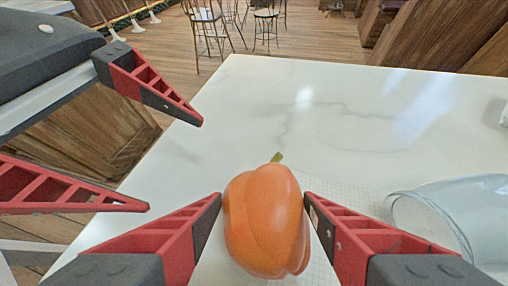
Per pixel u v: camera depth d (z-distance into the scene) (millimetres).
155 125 1391
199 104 290
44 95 97
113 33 2818
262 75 342
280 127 249
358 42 2537
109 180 1220
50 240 986
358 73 333
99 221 174
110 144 1075
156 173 207
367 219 75
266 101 288
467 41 1396
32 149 851
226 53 2467
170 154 225
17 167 75
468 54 1460
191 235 74
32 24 96
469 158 204
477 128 233
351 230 65
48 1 782
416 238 59
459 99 273
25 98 91
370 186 187
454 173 193
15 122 90
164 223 78
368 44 2367
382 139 228
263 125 252
